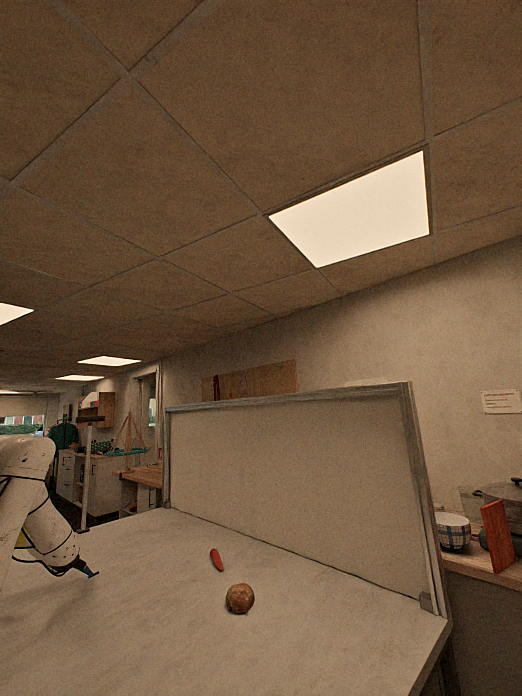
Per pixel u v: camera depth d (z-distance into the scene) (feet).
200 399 11.477
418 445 3.441
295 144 3.106
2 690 2.607
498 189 3.980
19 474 2.753
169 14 2.064
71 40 2.176
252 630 3.078
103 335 9.707
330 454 4.388
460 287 5.670
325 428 4.496
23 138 2.887
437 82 2.602
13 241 4.477
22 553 5.279
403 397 3.615
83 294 6.473
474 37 2.306
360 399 4.141
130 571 4.400
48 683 2.636
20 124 2.754
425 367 5.948
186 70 2.393
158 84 2.481
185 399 12.253
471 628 3.593
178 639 3.023
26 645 3.098
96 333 9.378
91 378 19.264
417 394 6.000
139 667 2.725
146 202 3.813
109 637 3.118
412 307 6.248
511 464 4.896
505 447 4.969
